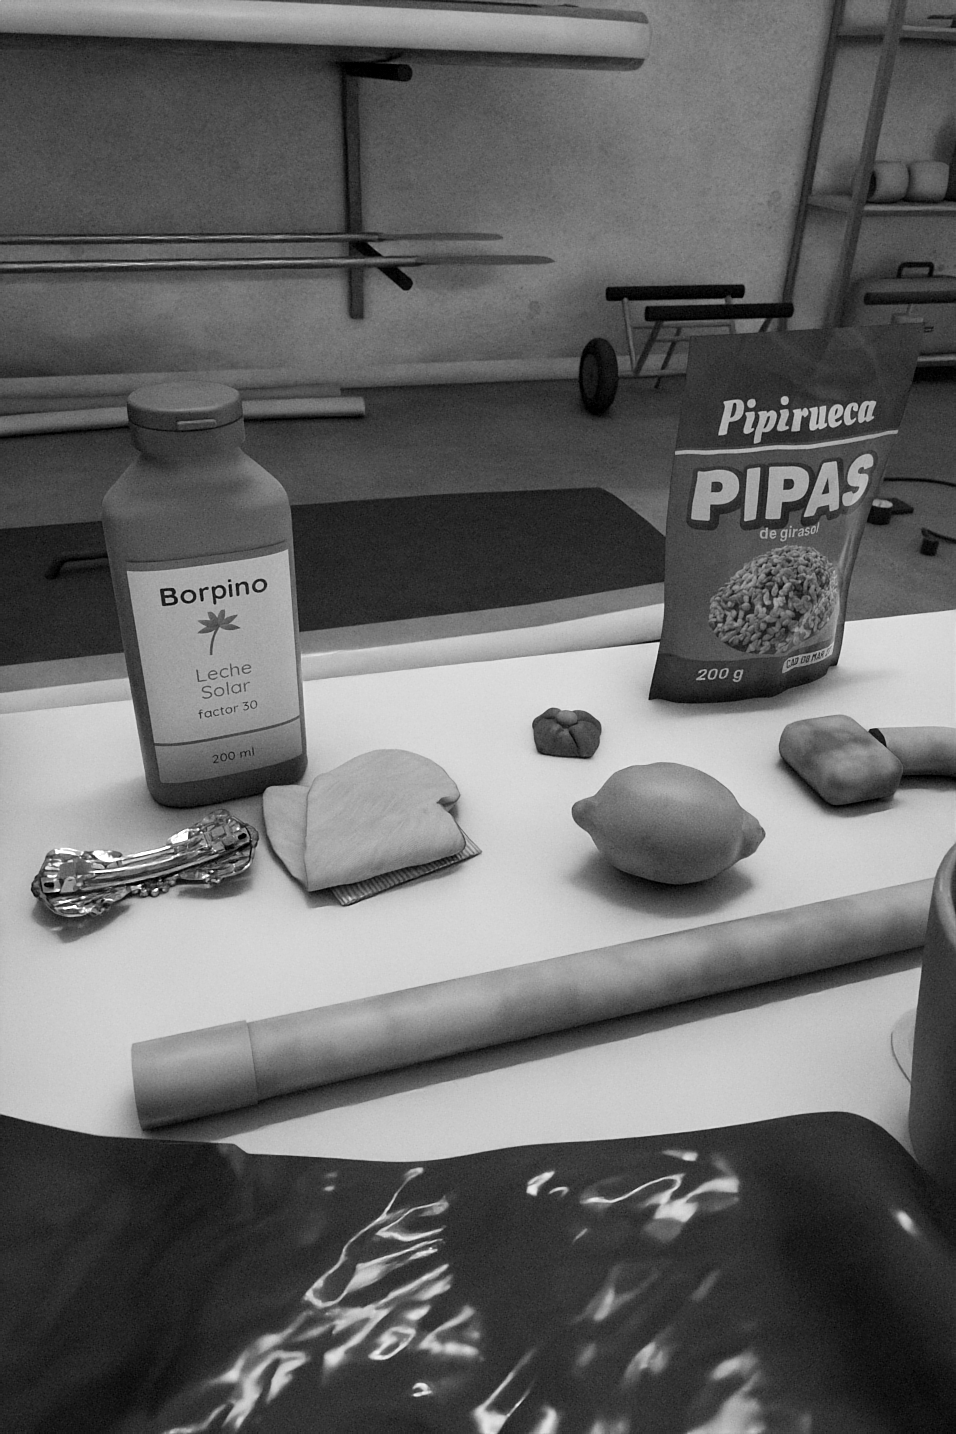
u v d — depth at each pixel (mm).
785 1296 268
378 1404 252
